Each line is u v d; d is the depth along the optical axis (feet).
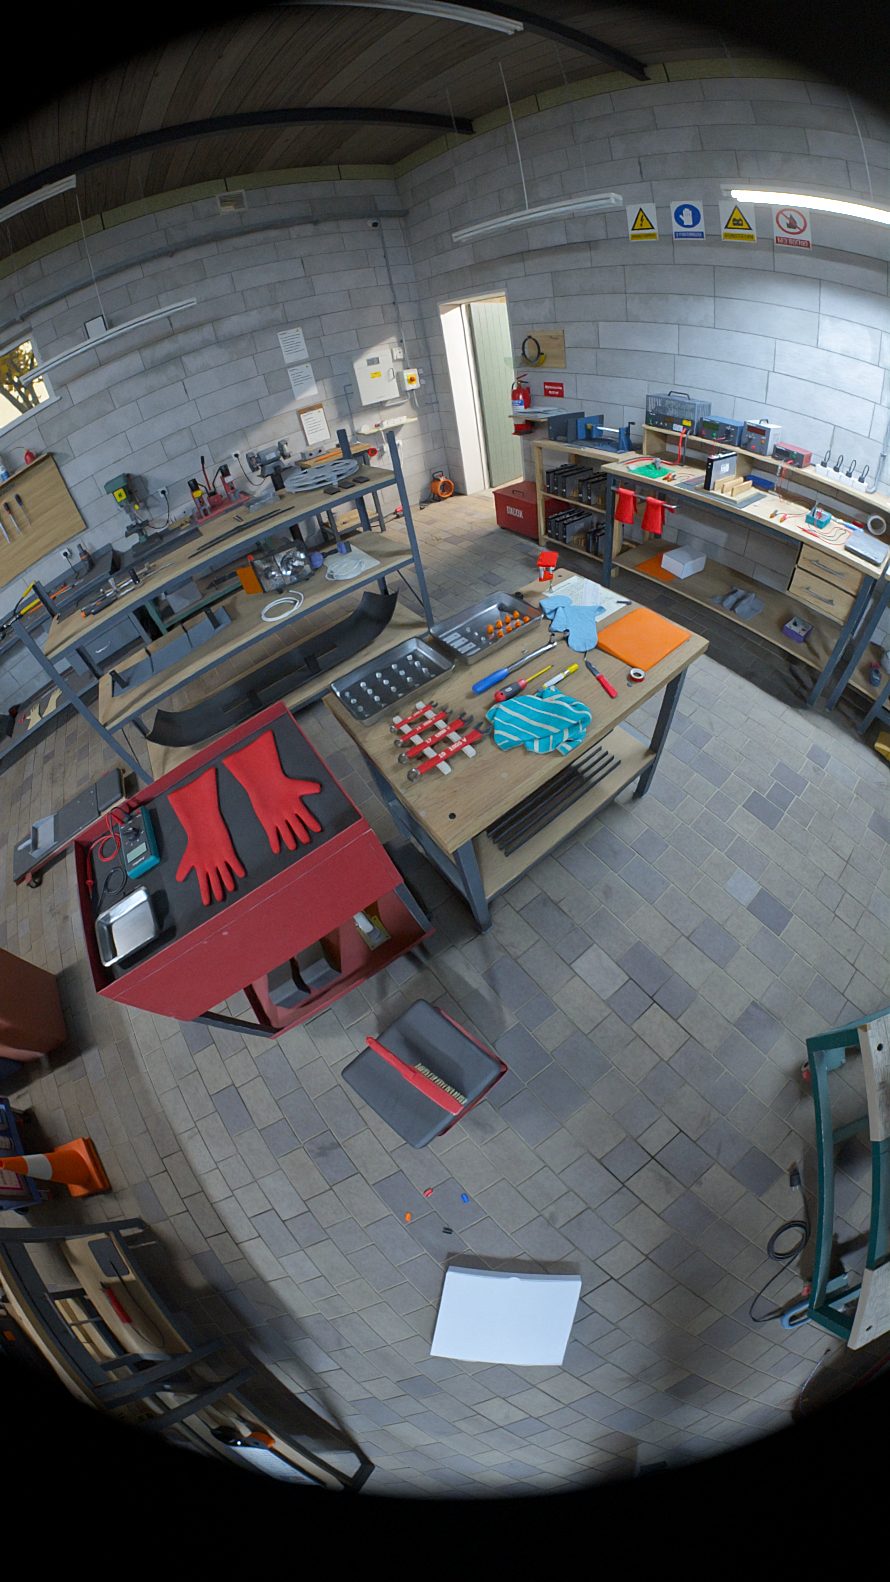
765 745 5.991
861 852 4.569
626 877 5.105
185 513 9.464
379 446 12.062
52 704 8.627
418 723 3.601
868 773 5.296
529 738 3.290
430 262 7.961
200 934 2.345
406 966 4.770
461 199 5.687
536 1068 3.842
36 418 5.728
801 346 4.037
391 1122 2.694
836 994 3.555
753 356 4.846
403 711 3.714
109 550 9.020
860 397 3.847
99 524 8.481
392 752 3.438
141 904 2.559
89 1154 2.882
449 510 13.264
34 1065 3.720
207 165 3.009
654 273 4.866
